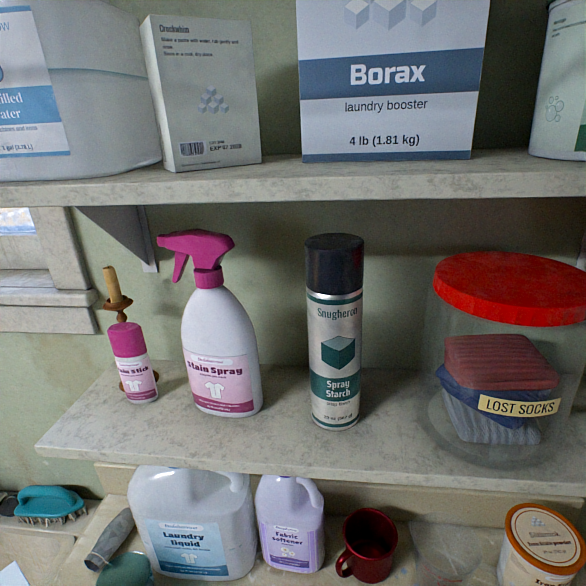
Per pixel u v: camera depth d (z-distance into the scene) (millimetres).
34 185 337
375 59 341
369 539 697
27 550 794
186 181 318
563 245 495
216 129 368
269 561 656
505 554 595
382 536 678
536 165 311
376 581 627
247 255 555
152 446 479
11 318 644
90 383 702
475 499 681
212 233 441
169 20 319
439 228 505
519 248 504
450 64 333
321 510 605
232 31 345
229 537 596
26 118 333
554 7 317
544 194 288
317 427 498
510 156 371
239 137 381
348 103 360
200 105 354
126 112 379
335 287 405
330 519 739
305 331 598
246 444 477
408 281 542
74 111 332
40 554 793
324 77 354
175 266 464
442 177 292
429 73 338
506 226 494
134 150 395
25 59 313
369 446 465
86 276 596
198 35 333
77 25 316
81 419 528
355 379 467
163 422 517
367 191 303
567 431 471
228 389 497
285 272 559
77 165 349
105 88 348
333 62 348
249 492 626
